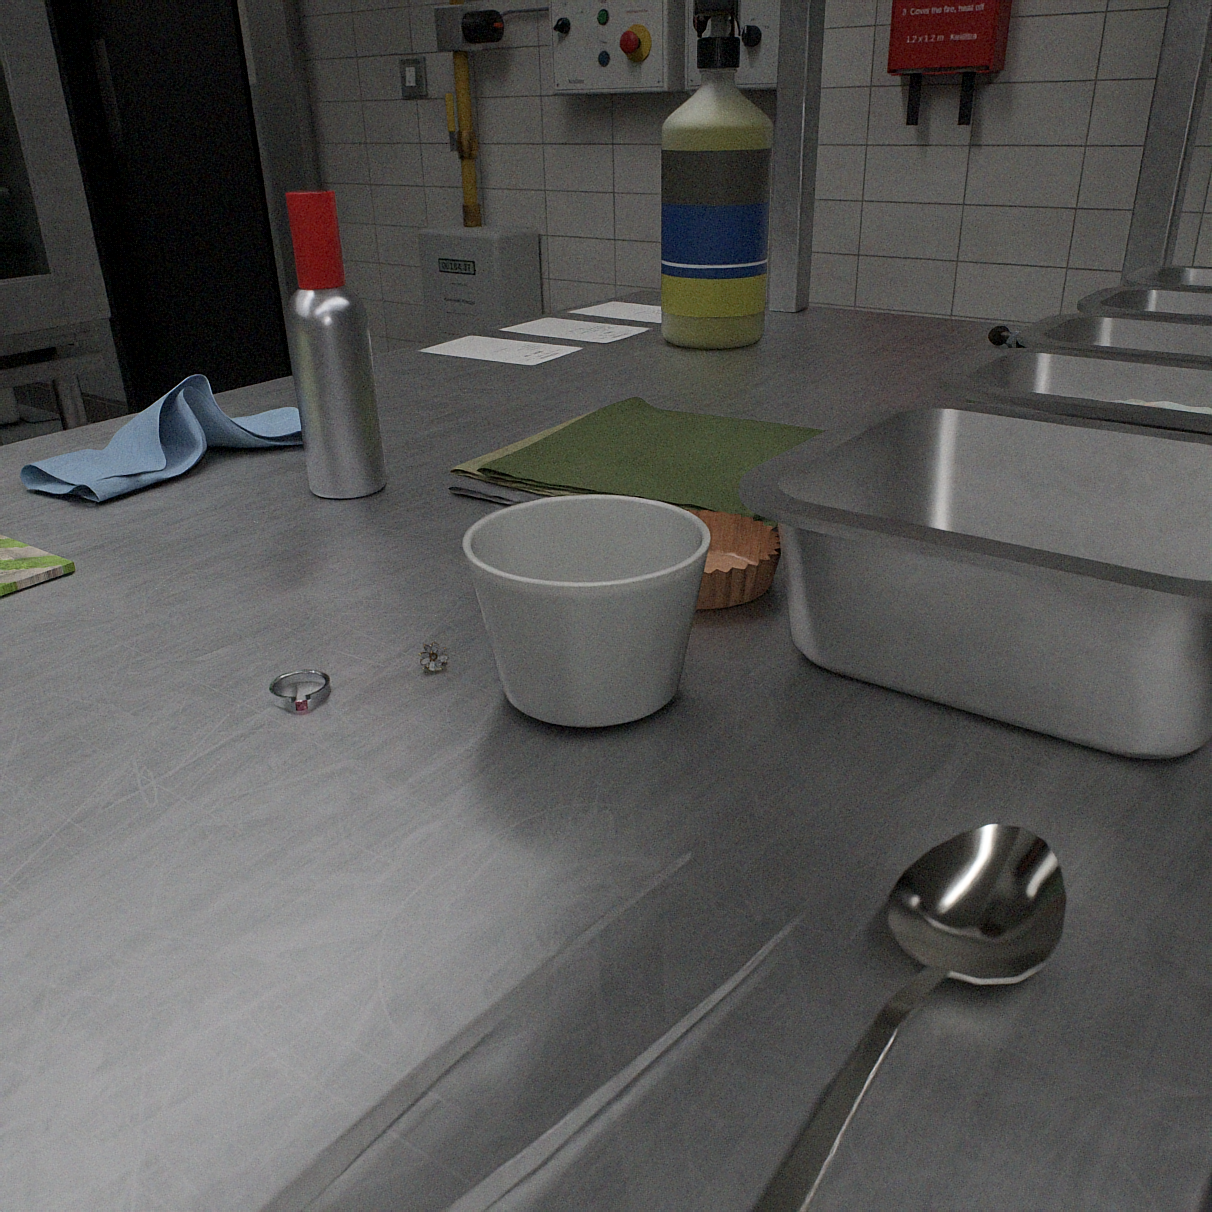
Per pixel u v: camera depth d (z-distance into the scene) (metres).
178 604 0.445
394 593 0.451
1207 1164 0.204
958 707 0.353
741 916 0.268
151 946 0.263
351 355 0.532
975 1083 0.222
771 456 0.569
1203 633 0.295
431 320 2.668
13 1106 0.221
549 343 0.915
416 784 0.324
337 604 0.442
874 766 0.327
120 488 0.567
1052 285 1.948
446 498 0.559
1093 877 0.279
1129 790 0.313
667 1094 0.221
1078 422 0.428
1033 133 1.879
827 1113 0.198
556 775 0.326
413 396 0.757
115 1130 0.216
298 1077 0.226
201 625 0.427
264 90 2.901
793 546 0.363
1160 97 0.785
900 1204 0.198
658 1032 0.235
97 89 3.567
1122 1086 0.220
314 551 0.496
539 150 2.503
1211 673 0.303
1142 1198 0.198
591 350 0.885
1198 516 0.406
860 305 2.175
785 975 0.250
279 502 0.558
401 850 0.295
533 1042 0.234
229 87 3.189
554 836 0.299
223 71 3.180
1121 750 0.324
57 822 0.310
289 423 0.682
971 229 1.997
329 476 0.553
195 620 0.431
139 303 3.857
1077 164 1.855
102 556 0.495
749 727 0.349
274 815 0.311
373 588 0.456
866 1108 0.217
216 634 0.419
